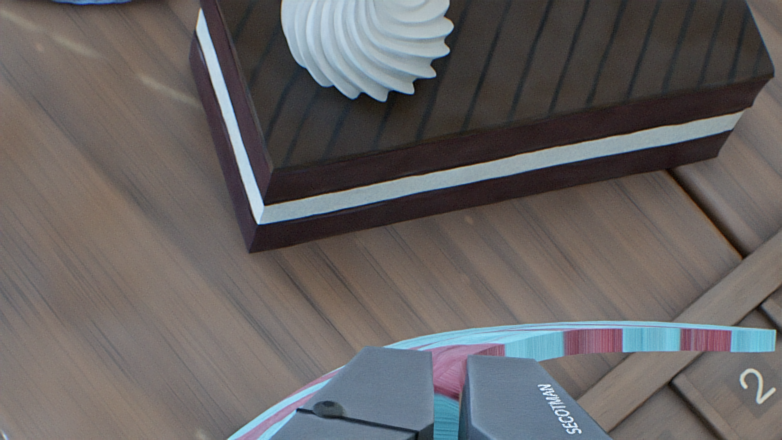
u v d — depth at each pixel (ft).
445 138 1.410
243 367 1.459
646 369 1.500
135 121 1.509
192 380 1.446
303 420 0.790
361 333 1.488
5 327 1.429
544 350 0.967
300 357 1.471
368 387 0.822
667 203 1.585
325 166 1.387
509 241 1.542
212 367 1.453
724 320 1.529
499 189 1.524
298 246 1.502
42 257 1.454
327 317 1.487
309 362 1.471
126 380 1.435
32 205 1.466
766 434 1.514
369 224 1.508
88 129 1.498
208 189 1.502
